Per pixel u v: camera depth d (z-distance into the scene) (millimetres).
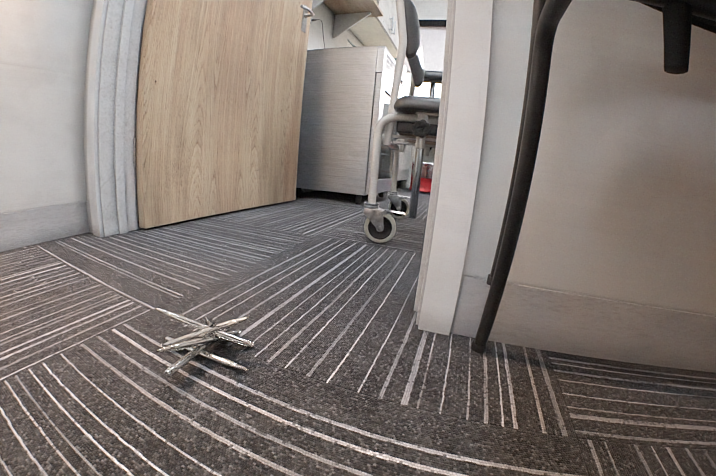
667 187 322
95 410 227
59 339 309
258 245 833
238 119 1154
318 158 1759
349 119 1650
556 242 393
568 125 356
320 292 580
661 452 214
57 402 219
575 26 320
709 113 278
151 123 799
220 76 1009
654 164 324
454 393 331
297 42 1388
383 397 320
